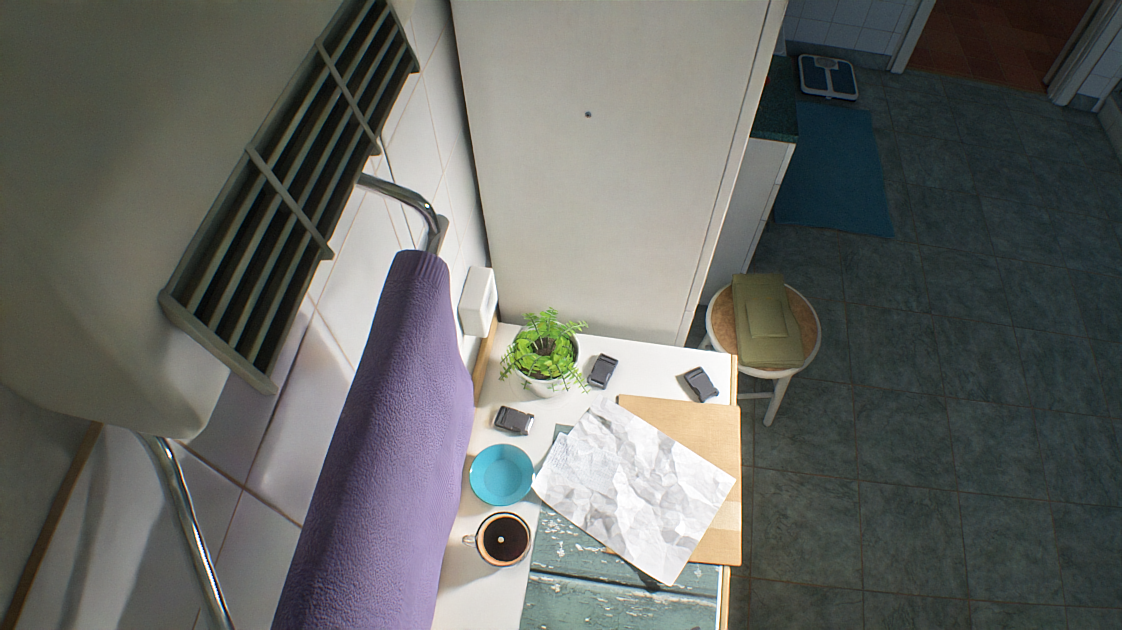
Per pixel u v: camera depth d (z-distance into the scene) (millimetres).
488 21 689
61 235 126
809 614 1661
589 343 1183
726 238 1887
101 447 281
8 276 132
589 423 1097
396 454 399
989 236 2381
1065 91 2779
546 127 813
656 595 944
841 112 2742
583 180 885
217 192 196
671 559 969
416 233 715
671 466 1051
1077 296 2225
